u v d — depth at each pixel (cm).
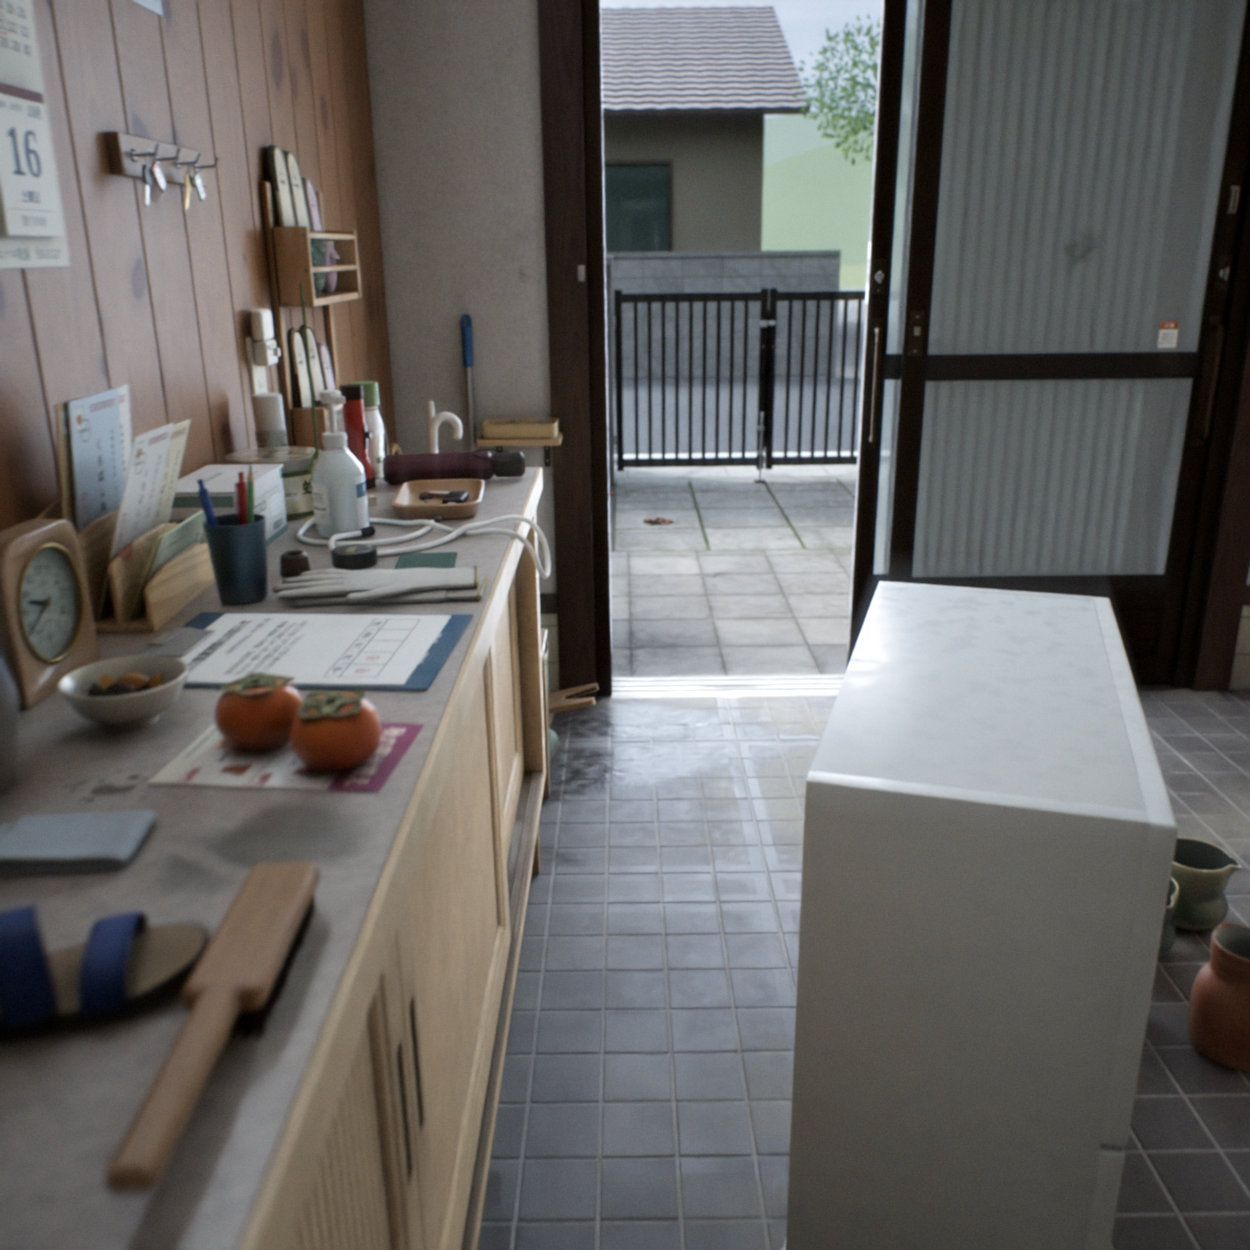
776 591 445.1
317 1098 55.6
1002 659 148.9
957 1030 119.5
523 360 309.9
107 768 89.6
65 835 77.3
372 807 82.8
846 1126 127.5
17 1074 56.2
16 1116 53.4
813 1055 125.9
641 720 324.6
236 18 188.4
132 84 147.9
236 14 188.4
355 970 64.1
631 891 238.4
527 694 221.2
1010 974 115.7
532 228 299.0
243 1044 58.1
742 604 429.4
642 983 208.5
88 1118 53.2
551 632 334.5
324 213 242.9
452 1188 116.4
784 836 259.7
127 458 132.3
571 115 289.1
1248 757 296.7
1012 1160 122.4
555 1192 162.4
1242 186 299.3
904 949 118.4
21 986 57.7
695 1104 178.8
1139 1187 161.9
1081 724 128.5
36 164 120.0
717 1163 167.2
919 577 334.1
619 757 301.2
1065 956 113.2
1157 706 330.1
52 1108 53.9
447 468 196.5
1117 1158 118.3
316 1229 67.2
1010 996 116.4
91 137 136.2
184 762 90.3
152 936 65.0
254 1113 53.4
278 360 208.8
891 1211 129.3
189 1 167.8
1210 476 322.3
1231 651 336.6
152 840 78.5
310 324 231.0
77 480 119.7
